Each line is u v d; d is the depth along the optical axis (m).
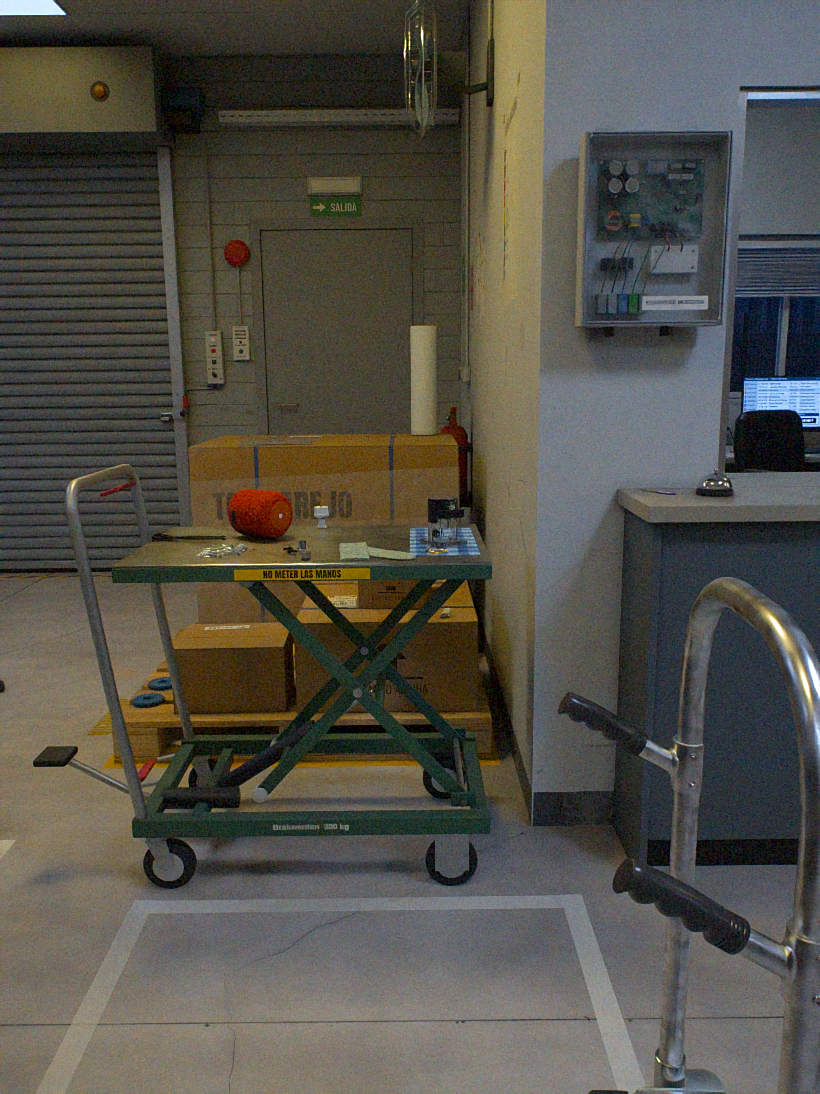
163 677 3.130
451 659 2.792
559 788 2.373
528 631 2.413
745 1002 1.718
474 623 2.770
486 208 3.545
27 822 2.443
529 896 2.071
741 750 2.078
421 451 3.592
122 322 5.289
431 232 5.235
